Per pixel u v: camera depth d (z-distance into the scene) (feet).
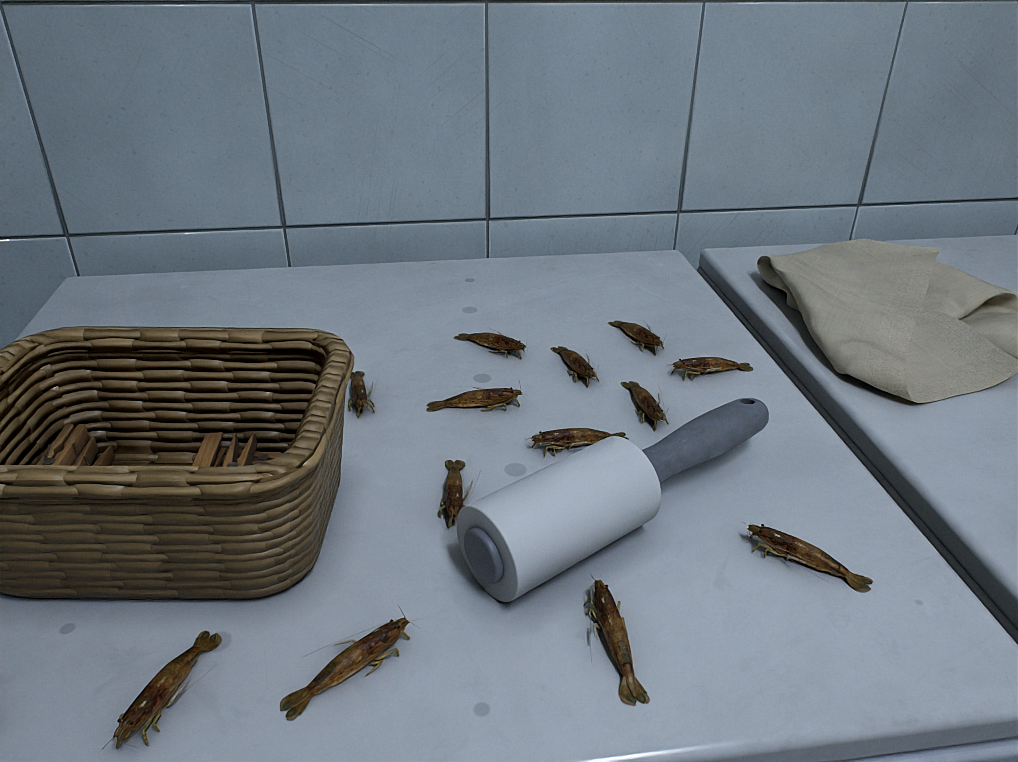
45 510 1.180
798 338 2.151
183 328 1.531
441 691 1.179
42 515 1.187
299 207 2.571
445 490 1.581
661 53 2.487
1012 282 2.488
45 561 1.252
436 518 1.509
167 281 2.425
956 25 2.573
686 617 1.306
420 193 2.604
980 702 1.173
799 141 2.697
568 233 2.748
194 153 2.442
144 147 2.413
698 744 1.111
